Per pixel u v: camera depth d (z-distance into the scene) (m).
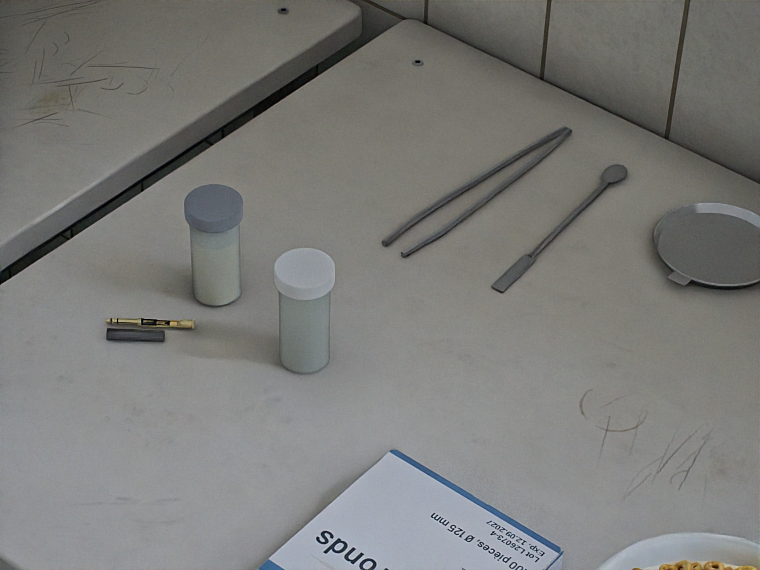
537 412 1.284
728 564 1.129
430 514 1.177
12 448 1.248
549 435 1.268
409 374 1.308
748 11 1.406
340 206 1.440
